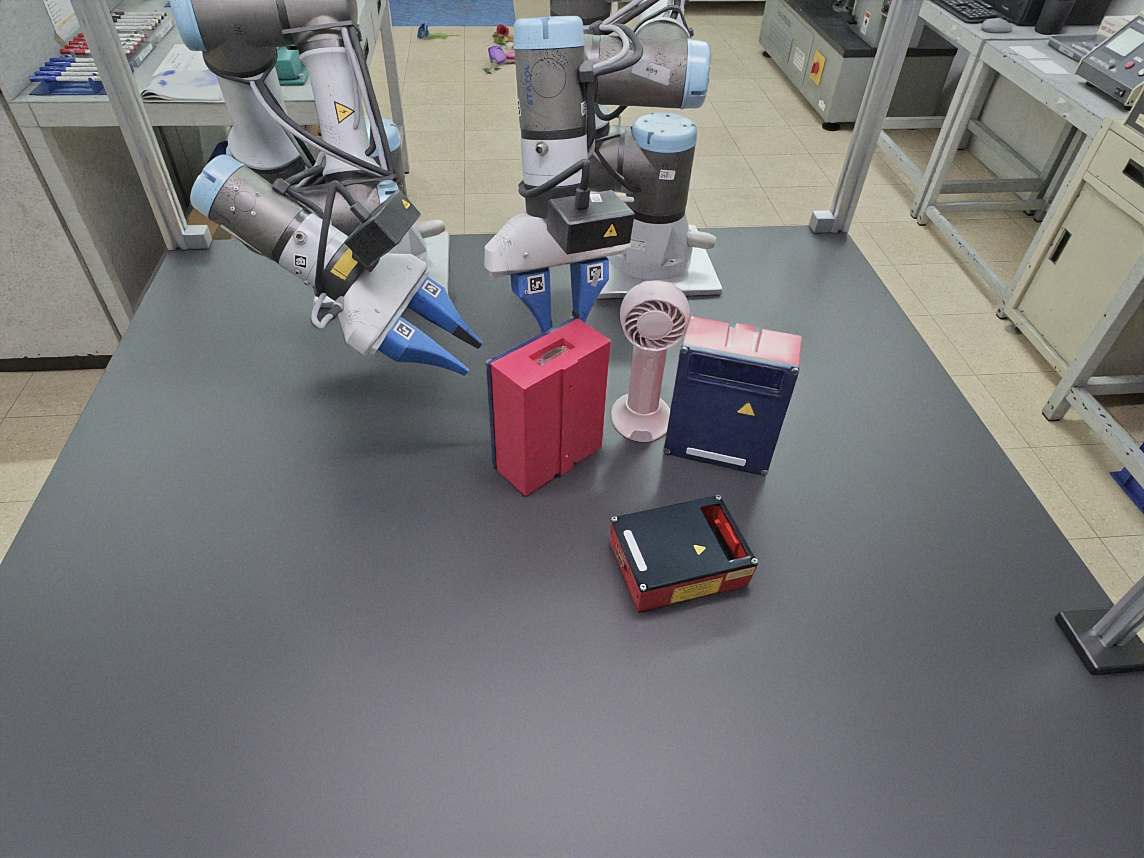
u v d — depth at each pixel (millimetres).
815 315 1085
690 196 2985
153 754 617
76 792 595
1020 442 2023
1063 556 785
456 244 1200
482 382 961
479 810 592
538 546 777
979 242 2780
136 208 2141
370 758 619
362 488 828
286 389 941
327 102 801
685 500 827
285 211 728
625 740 634
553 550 774
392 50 2735
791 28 3740
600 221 664
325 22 777
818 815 596
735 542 746
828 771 621
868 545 789
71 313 1933
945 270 2635
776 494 837
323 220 697
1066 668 693
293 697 654
